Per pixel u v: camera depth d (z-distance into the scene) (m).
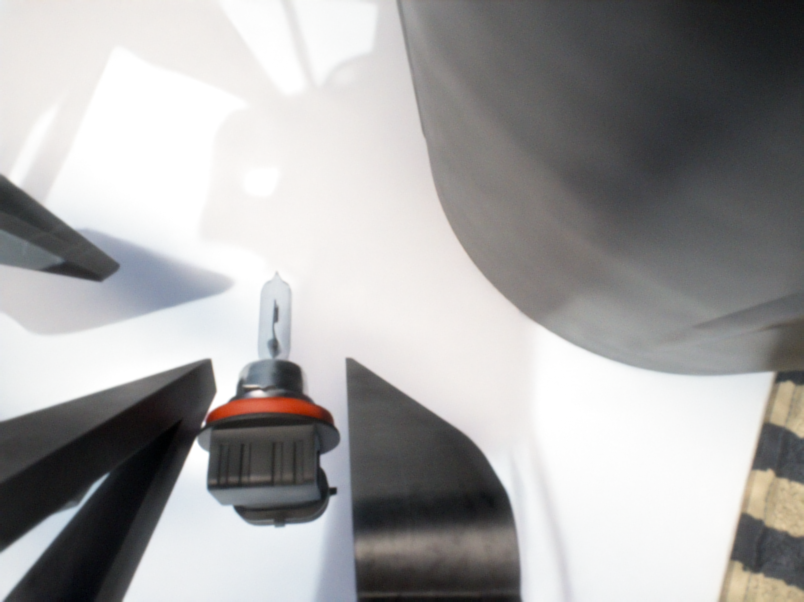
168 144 0.255
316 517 0.148
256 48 0.271
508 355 0.231
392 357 0.230
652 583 0.208
